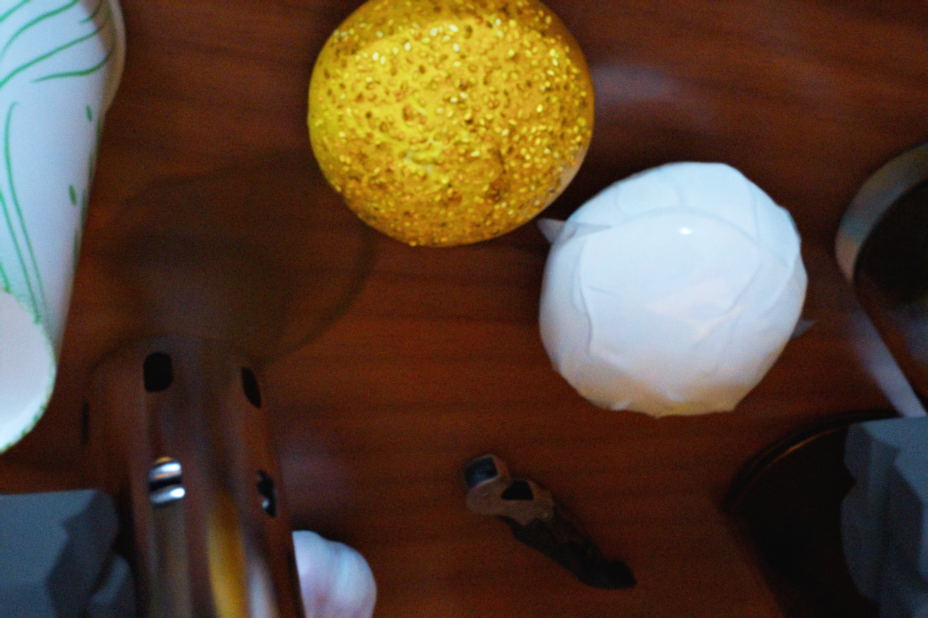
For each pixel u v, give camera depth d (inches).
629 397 12.05
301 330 12.94
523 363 14.37
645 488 17.14
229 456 11.29
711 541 18.79
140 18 9.82
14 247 6.45
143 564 10.16
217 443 11.34
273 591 10.35
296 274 12.33
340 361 13.46
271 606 10.18
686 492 17.52
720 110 12.30
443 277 12.95
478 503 15.40
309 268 12.32
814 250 14.33
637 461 16.58
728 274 11.16
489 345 13.96
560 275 11.75
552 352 12.33
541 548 16.58
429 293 13.07
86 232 11.23
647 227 11.25
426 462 15.26
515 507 15.70
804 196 13.60
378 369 13.73
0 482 13.37
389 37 9.58
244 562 10.35
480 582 17.76
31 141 7.13
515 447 15.56
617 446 16.18
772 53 11.94
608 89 11.70
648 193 11.47
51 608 3.48
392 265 12.61
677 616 20.34
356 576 14.96
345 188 10.46
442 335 13.61
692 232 11.16
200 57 10.23
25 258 6.51
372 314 13.06
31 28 7.83
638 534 18.02
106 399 11.91
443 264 12.81
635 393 11.94
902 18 12.08
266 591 10.27
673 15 11.27
